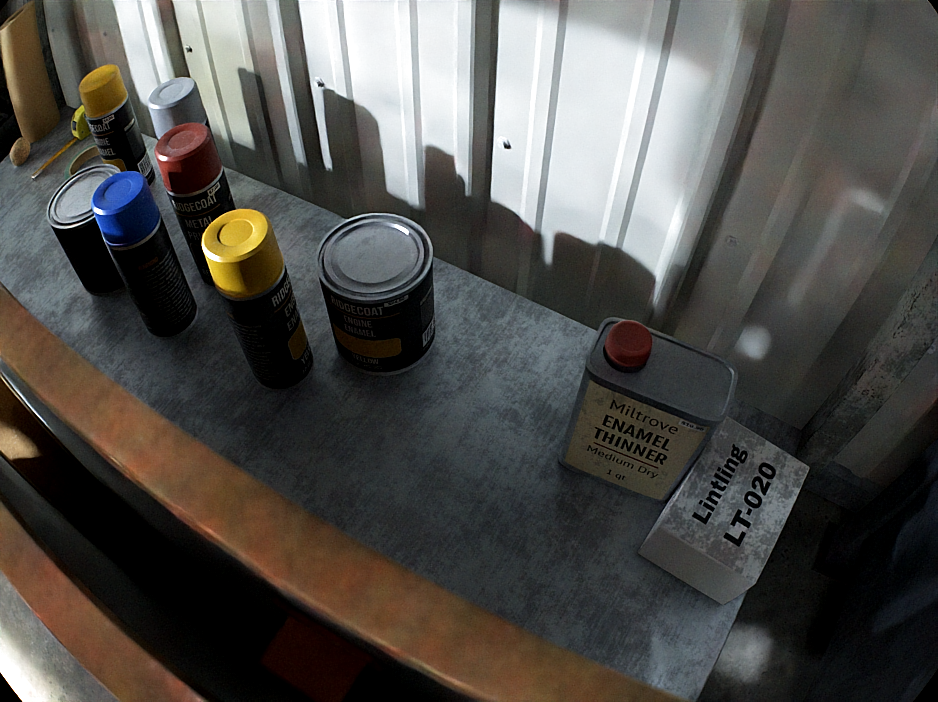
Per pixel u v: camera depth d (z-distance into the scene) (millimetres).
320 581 173
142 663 154
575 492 618
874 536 627
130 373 683
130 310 732
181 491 186
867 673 438
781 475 546
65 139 943
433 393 678
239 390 675
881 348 486
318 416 660
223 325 722
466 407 669
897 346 470
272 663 255
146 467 190
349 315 612
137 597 328
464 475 627
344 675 255
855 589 602
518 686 158
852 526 697
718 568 509
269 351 616
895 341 468
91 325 719
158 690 150
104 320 724
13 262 782
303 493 613
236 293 545
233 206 691
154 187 856
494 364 698
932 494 512
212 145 618
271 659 256
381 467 630
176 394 670
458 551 585
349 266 610
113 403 202
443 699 272
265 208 827
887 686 370
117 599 241
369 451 639
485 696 156
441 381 686
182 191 622
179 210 647
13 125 1077
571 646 535
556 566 577
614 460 580
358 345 650
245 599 525
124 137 765
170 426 199
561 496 616
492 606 556
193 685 160
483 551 585
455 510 607
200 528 186
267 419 656
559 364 700
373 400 672
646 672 519
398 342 648
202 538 242
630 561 579
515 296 750
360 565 176
